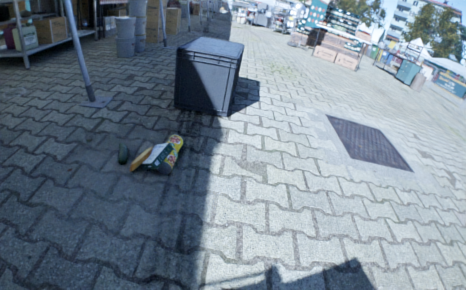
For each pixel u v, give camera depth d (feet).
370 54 35.800
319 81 9.408
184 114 4.763
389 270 2.358
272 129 4.874
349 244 2.674
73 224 2.252
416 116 9.149
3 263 1.614
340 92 8.713
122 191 2.820
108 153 3.367
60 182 2.685
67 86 5.160
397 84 16.670
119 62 7.194
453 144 7.261
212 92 4.636
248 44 14.020
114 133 3.825
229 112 5.187
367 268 2.376
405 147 5.629
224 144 4.105
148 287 1.909
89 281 1.797
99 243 2.160
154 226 2.501
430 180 4.396
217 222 2.717
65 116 3.994
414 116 8.994
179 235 2.479
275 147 4.310
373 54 34.885
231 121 4.845
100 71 6.286
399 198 3.637
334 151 4.596
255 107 5.667
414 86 17.305
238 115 5.136
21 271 1.626
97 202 2.586
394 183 4.006
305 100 6.856
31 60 6.733
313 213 3.078
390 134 6.185
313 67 11.921
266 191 3.300
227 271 2.207
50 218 2.218
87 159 3.162
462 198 3.998
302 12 29.492
